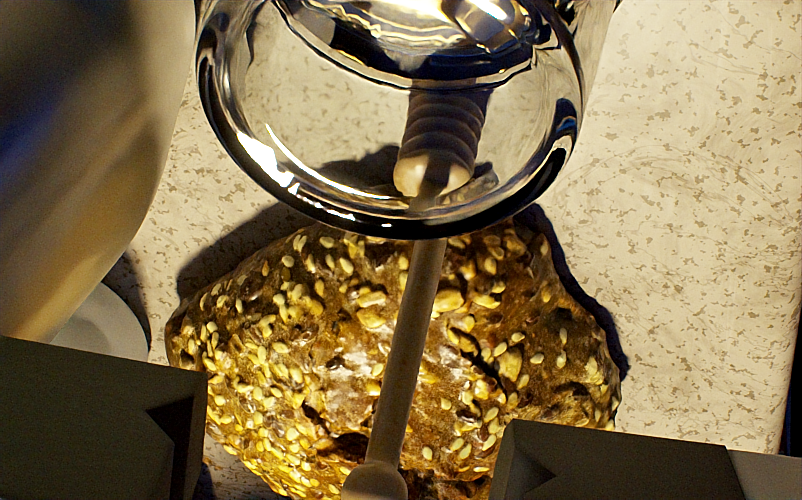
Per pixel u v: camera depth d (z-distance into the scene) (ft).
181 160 1.250
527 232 1.223
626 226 1.220
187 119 1.216
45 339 0.978
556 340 1.261
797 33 1.061
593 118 1.147
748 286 1.244
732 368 1.317
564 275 1.270
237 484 1.563
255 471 1.337
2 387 0.199
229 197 1.271
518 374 1.249
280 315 1.228
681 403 1.360
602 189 1.196
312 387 1.236
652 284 1.261
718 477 0.207
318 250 1.217
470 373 1.222
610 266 1.254
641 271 1.252
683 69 1.101
